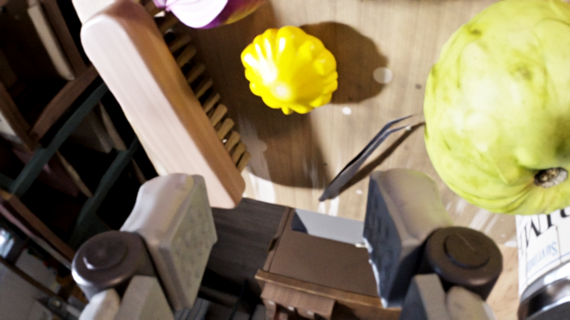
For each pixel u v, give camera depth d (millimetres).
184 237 55
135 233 51
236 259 3195
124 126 2025
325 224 869
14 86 1570
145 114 196
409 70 165
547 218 141
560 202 101
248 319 3971
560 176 95
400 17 145
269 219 2307
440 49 149
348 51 170
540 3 78
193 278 56
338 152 232
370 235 64
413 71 165
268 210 2213
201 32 190
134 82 176
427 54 154
